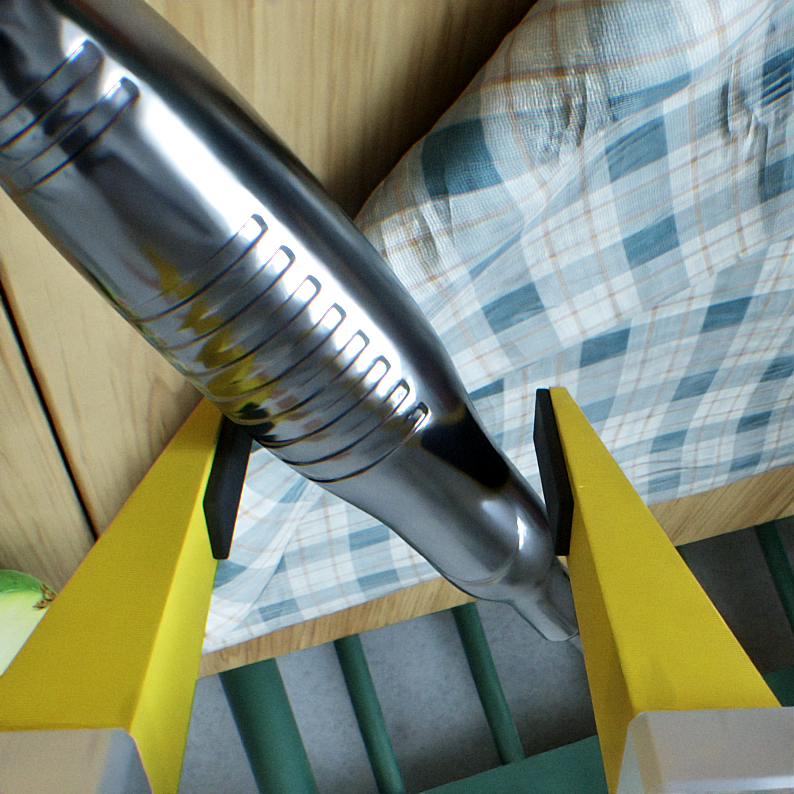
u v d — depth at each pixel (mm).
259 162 103
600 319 268
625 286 257
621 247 240
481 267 210
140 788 89
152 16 94
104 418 228
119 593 105
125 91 91
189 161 97
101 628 101
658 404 337
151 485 122
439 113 182
